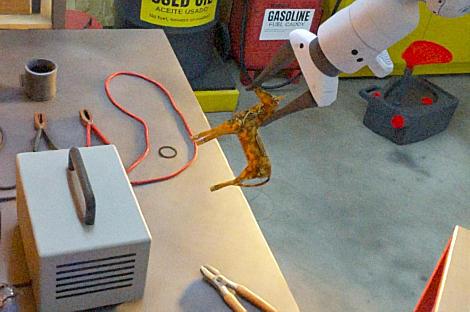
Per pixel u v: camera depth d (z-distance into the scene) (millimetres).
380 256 2652
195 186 1404
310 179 2953
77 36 1789
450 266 1289
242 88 3433
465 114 3604
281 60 949
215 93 3158
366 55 849
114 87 1634
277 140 3136
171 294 1174
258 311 1177
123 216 1087
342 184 2963
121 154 1444
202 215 1340
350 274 2550
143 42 1823
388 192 2974
